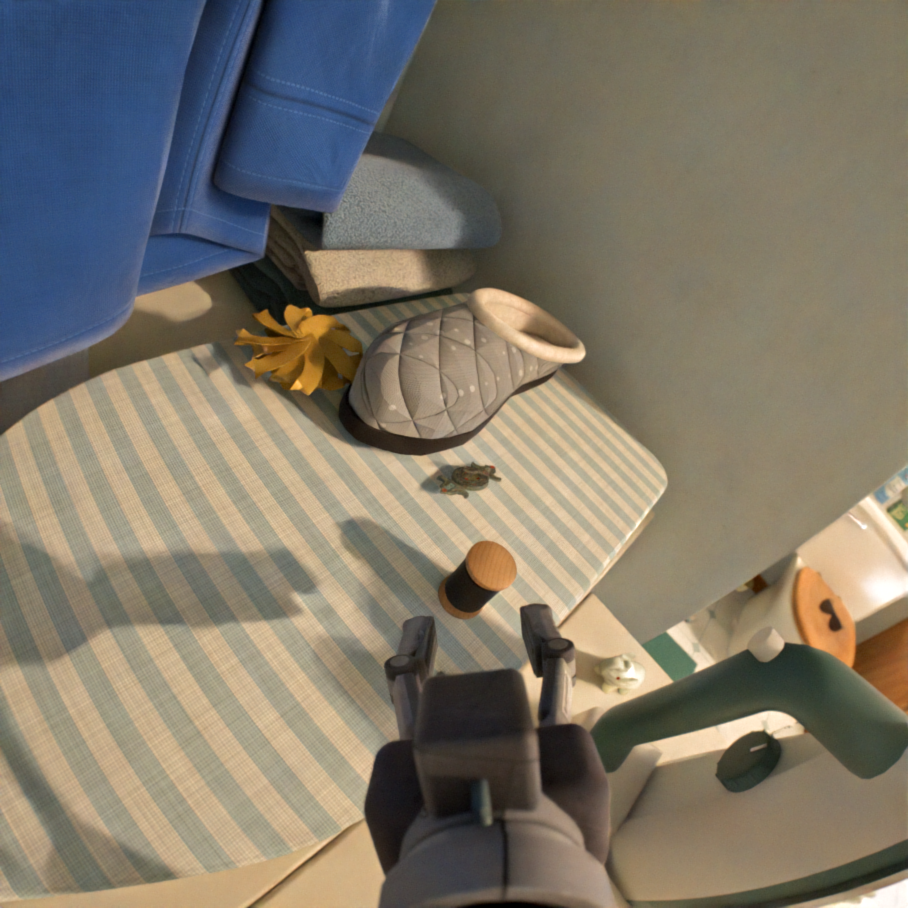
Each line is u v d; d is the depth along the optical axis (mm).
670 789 257
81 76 125
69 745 139
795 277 367
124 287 213
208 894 170
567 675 149
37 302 173
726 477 473
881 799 148
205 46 154
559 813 83
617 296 489
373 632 236
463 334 320
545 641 167
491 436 377
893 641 1559
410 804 87
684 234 420
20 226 147
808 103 302
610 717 267
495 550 249
